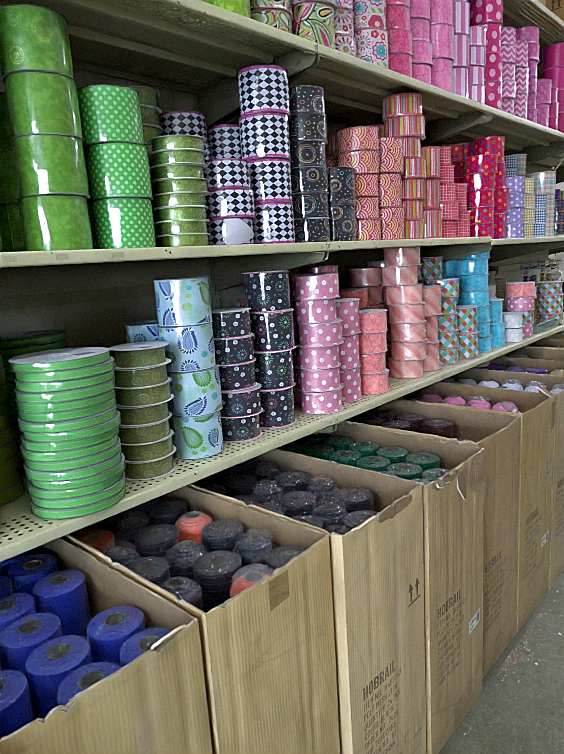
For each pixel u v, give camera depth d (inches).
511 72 90.57
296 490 57.33
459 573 57.34
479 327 95.10
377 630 47.01
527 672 68.25
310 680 42.45
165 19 47.99
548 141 117.25
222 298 73.38
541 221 106.44
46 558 45.17
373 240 65.72
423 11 70.58
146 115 51.08
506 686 66.29
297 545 45.00
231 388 55.37
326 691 44.16
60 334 50.71
